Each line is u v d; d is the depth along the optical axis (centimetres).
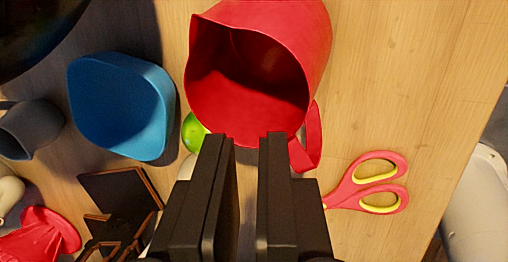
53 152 42.4
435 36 23.8
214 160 7.3
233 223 8.2
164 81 28.5
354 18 24.6
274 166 7.0
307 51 17.8
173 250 5.2
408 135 28.6
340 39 25.7
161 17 28.5
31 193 49.0
